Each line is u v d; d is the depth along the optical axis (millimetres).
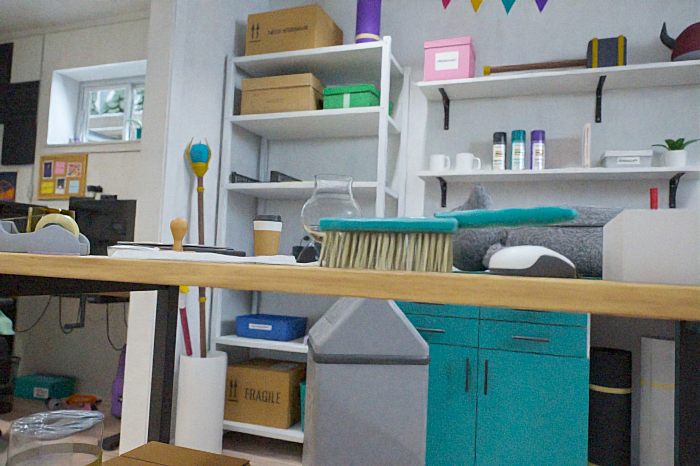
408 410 1642
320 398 1602
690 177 2216
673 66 2096
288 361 2750
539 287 500
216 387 2241
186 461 1070
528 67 2391
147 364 2191
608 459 2056
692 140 2136
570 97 2445
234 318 2782
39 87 3643
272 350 2884
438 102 2661
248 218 2892
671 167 2105
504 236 853
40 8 3407
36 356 3484
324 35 2590
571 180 2412
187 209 2397
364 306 1637
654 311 466
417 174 2466
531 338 1896
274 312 2897
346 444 1606
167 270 652
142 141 2292
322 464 1592
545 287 499
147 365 2190
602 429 2074
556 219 530
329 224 605
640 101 2342
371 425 1621
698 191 2239
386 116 2319
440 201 2621
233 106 2730
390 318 1648
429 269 557
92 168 3433
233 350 2780
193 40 2411
